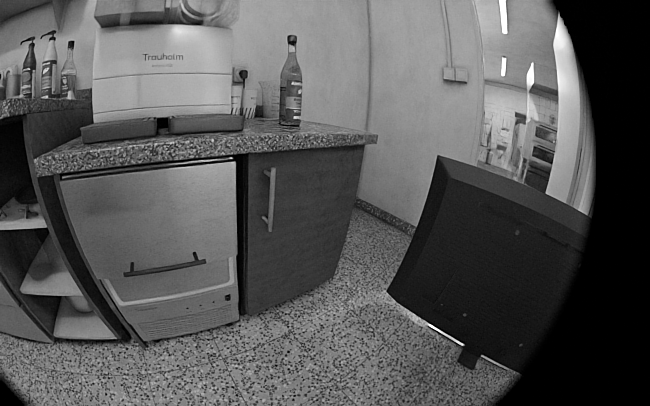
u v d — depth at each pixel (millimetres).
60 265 426
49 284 334
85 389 208
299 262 674
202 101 543
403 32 1062
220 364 501
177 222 422
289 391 399
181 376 423
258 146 415
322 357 527
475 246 408
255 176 490
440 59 878
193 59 495
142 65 437
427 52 949
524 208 245
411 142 1218
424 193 1150
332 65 1237
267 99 1097
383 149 1450
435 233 562
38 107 260
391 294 731
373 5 1199
